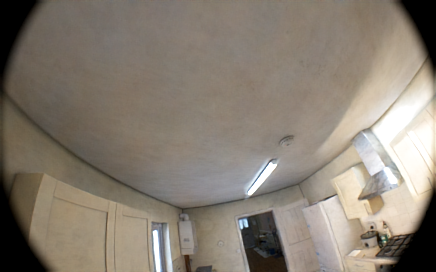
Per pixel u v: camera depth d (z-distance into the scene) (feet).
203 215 9.672
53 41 0.731
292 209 9.001
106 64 1.158
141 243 2.551
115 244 1.749
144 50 1.173
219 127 2.391
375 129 3.981
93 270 1.047
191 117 2.076
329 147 4.694
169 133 2.284
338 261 3.516
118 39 1.008
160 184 4.358
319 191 8.056
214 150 3.011
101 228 1.623
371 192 3.186
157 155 2.793
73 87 1.207
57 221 0.914
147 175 3.590
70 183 1.959
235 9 1.019
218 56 1.391
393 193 2.950
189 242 7.334
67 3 0.555
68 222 1.071
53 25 0.623
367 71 1.764
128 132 2.069
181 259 6.548
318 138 3.667
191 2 0.919
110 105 1.580
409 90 2.253
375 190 3.035
